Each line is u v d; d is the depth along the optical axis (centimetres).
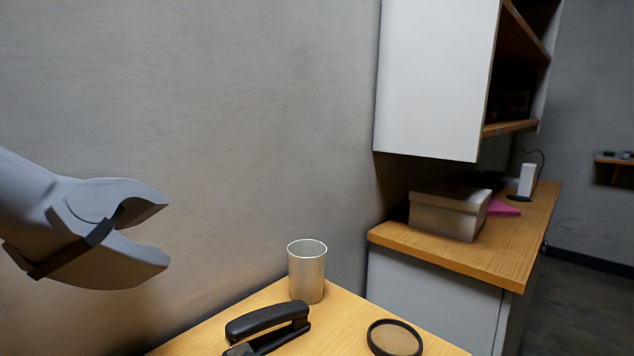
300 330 48.0
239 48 48.7
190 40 42.7
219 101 47.7
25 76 31.0
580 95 222.2
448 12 66.0
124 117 38.2
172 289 47.1
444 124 70.4
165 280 46.0
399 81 76.2
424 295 81.1
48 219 25.0
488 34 61.6
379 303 91.9
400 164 100.7
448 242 81.7
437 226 86.5
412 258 81.7
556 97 231.7
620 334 165.6
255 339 46.0
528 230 90.4
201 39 43.9
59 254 26.1
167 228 44.9
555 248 247.2
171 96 42.1
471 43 63.9
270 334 47.1
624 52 203.9
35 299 34.7
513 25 79.7
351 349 45.3
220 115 48.2
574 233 237.5
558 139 234.9
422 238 84.1
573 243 238.9
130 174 39.9
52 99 32.8
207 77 45.5
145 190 34.0
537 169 247.1
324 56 64.0
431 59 70.0
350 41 69.7
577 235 236.4
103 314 40.3
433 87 70.7
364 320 51.5
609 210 221.5
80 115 34.9
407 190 108.7
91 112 35.6
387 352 43.1
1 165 23.6
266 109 54.9
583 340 161.0
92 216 26.9
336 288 60.5
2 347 33.2
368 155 84.3
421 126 74.2
